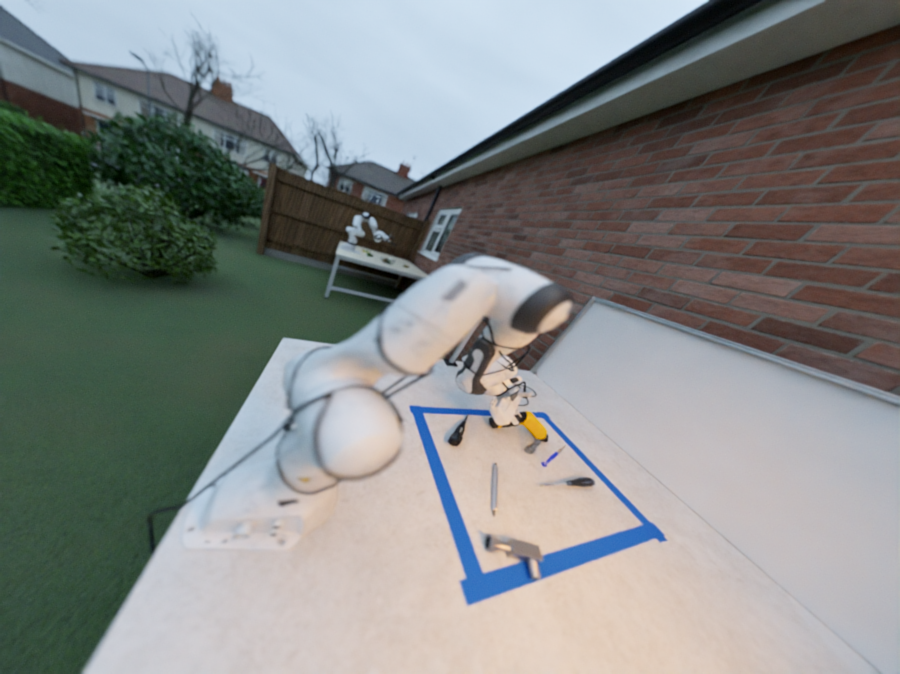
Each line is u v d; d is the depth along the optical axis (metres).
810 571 0.633
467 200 3.649
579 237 1.684
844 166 0.818
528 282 0.357
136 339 1.639
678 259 1.153
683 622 0.508
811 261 0.825
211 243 2.684
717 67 1.109
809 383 0.707
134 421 1.151
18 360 1.250
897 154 0.742
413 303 0.309
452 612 0.413
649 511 0.768
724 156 1.106
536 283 0.356
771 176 0.961
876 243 0.732
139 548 0.793
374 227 3.839
